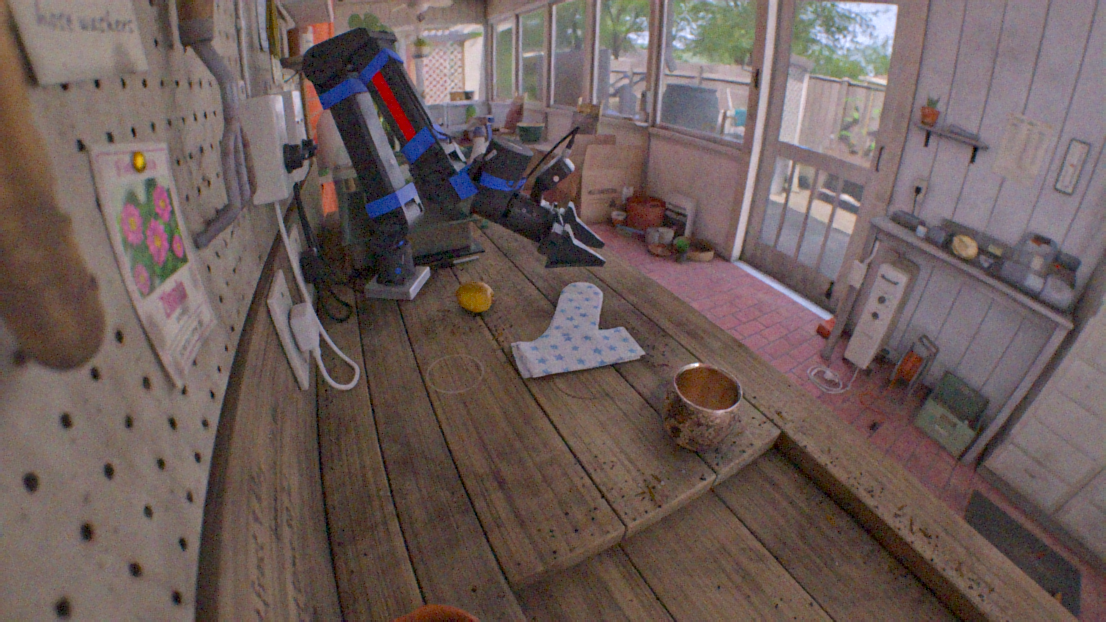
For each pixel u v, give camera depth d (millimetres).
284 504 218
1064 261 843
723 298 2409
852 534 300
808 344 1998
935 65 1211
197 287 187
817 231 3678
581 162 3601
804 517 328
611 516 319
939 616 204
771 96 2249
